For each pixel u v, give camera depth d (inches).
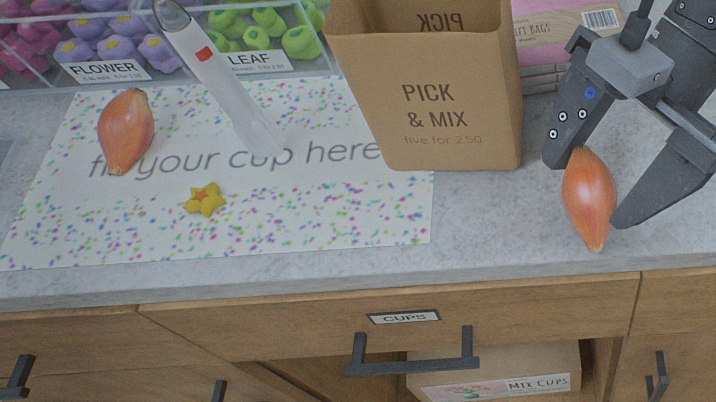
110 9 23.44
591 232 15.89
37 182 19.89
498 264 17.71
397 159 18.92
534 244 18.01
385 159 19.03
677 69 13.86
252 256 18.13
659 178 15.06
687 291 19.88
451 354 41.24
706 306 21.24
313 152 20.15
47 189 19.72
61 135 20.94
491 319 21.12
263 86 21.85
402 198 19.04
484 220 18.52
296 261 17.99
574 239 18.05
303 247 18.22
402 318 20.36
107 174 19.96
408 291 18.72
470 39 14.50
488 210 18.70
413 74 15.61
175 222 18.86
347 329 21.16
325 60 22.47
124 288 17.72
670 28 13.83
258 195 19.30
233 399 28.63
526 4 21.62
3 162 20.41
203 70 16.51
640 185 15.34
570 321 21.78
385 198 19.06
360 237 18.33
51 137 20.93
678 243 17.85
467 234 18.27
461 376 40.40
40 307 18.40
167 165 20.07
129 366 23.37
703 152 14.14
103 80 21.57
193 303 18.77
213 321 19.77
